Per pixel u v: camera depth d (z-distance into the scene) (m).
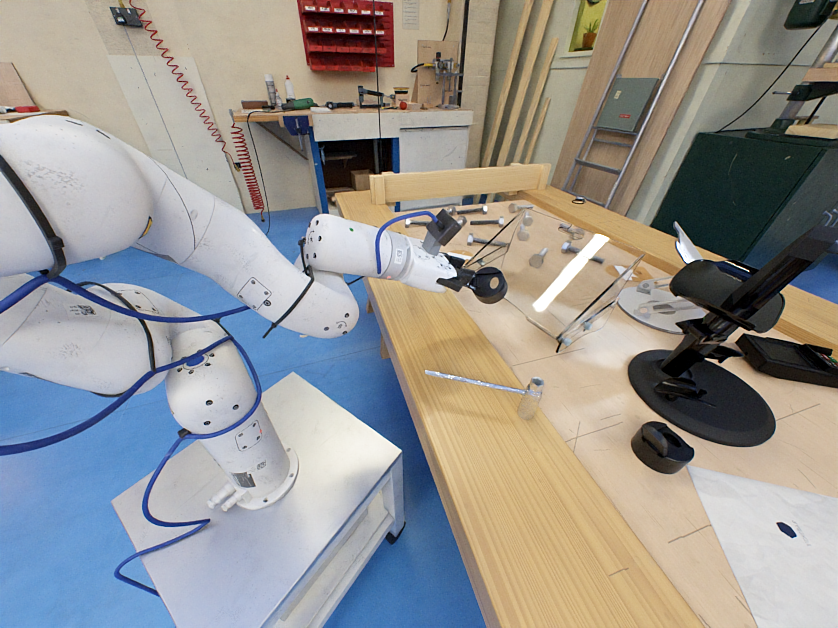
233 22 2.340
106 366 0.305
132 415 1.260
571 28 2.280
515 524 0.380
